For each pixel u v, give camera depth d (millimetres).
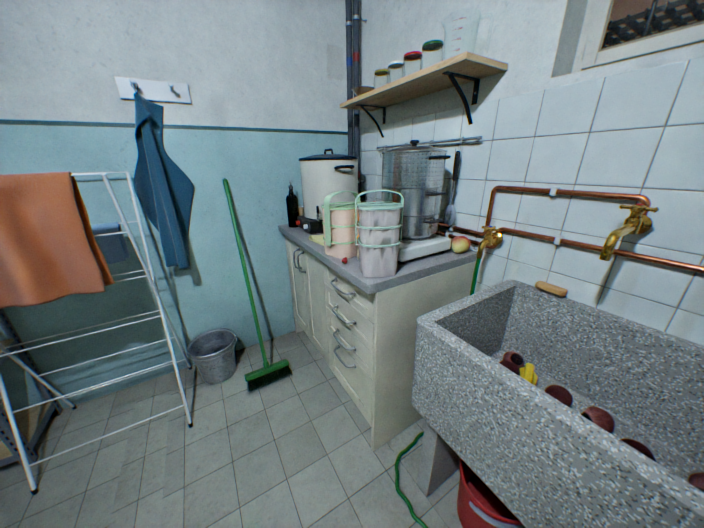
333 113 1729
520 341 1019
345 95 1732
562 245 872
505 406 572
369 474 1122
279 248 1828
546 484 525
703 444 647
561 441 481
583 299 850
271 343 1970
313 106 1649
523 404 533
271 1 1371
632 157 690
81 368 1441
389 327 990
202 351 1692
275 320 1991
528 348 996
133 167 1294
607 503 434
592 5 783
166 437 1294
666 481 376
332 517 986
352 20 1451
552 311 900
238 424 1354
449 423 749
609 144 724
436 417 796
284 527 960
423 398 834
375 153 1643
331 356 1456
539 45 818
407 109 1348
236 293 1768
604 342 789
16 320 1242
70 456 1210
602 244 781
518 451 567
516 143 931
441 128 1189
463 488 894
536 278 964
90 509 1017
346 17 1491
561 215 857
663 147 640
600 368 809
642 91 651
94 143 1196
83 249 917
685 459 673
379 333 970
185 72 1284
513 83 904
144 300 1499
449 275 1087
